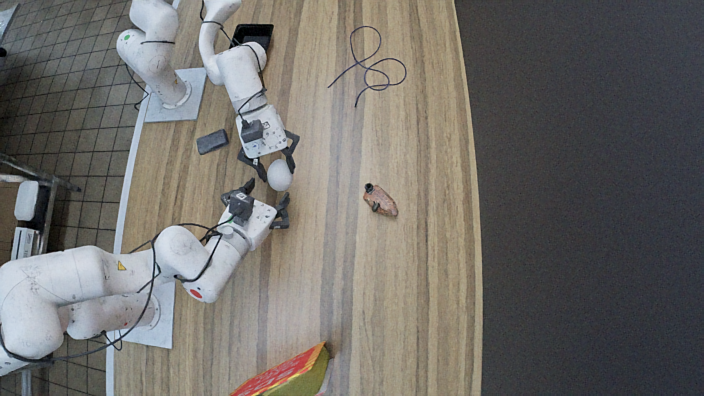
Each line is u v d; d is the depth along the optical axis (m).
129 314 0.768
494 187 0.866
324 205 0.988
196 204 0.993
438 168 1.012
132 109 1.873
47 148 1.826
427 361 0.874
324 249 0.956
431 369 0.868
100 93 1.914
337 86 1.085
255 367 0.875
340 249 0.956
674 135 0.296
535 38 0.615
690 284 0.267
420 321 0.903
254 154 0.767
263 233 0.686
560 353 0.508
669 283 0.297
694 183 0.269
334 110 1.063
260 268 0.945
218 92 1.089
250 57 0.677
